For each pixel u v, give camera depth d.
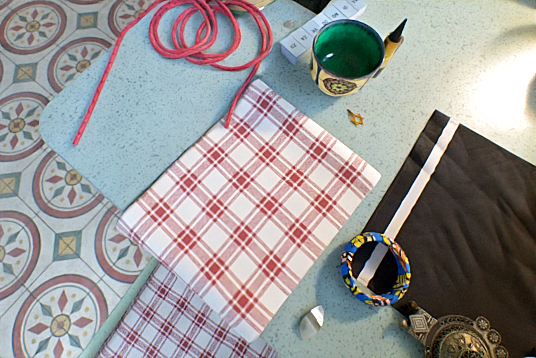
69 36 1.370
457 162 0.376
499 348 0.302
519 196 0.361
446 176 0.370
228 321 0.319
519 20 0.450
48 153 1.184
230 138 0.382
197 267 0.329
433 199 0.361
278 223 0.349
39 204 1.116
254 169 0.370
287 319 0.321
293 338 0.315
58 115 0.403
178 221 0.350
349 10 0.431
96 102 0.407
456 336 0.299
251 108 0.395
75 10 1.419
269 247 0.340
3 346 0.966
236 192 0.361
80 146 0.388
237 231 0.346
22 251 1.062
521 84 0.414
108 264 1.045
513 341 0.312
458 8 0.458
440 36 0.441
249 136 0.385
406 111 0.401
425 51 0.433
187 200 0.358
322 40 0.382
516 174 0.370
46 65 1.319
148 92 0.414
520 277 0.332
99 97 0.412
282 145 0.380
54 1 1.439
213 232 0.346
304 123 0.379
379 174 0.366
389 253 0.341
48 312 0.998
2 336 0.975
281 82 0.417
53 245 1.067
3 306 1.004
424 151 0.381
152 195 0.357
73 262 1.048
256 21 0.439
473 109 0.402
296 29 0.447
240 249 0.339
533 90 0.410
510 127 0.392
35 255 1.057
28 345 0.966
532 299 0.325
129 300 0.601
